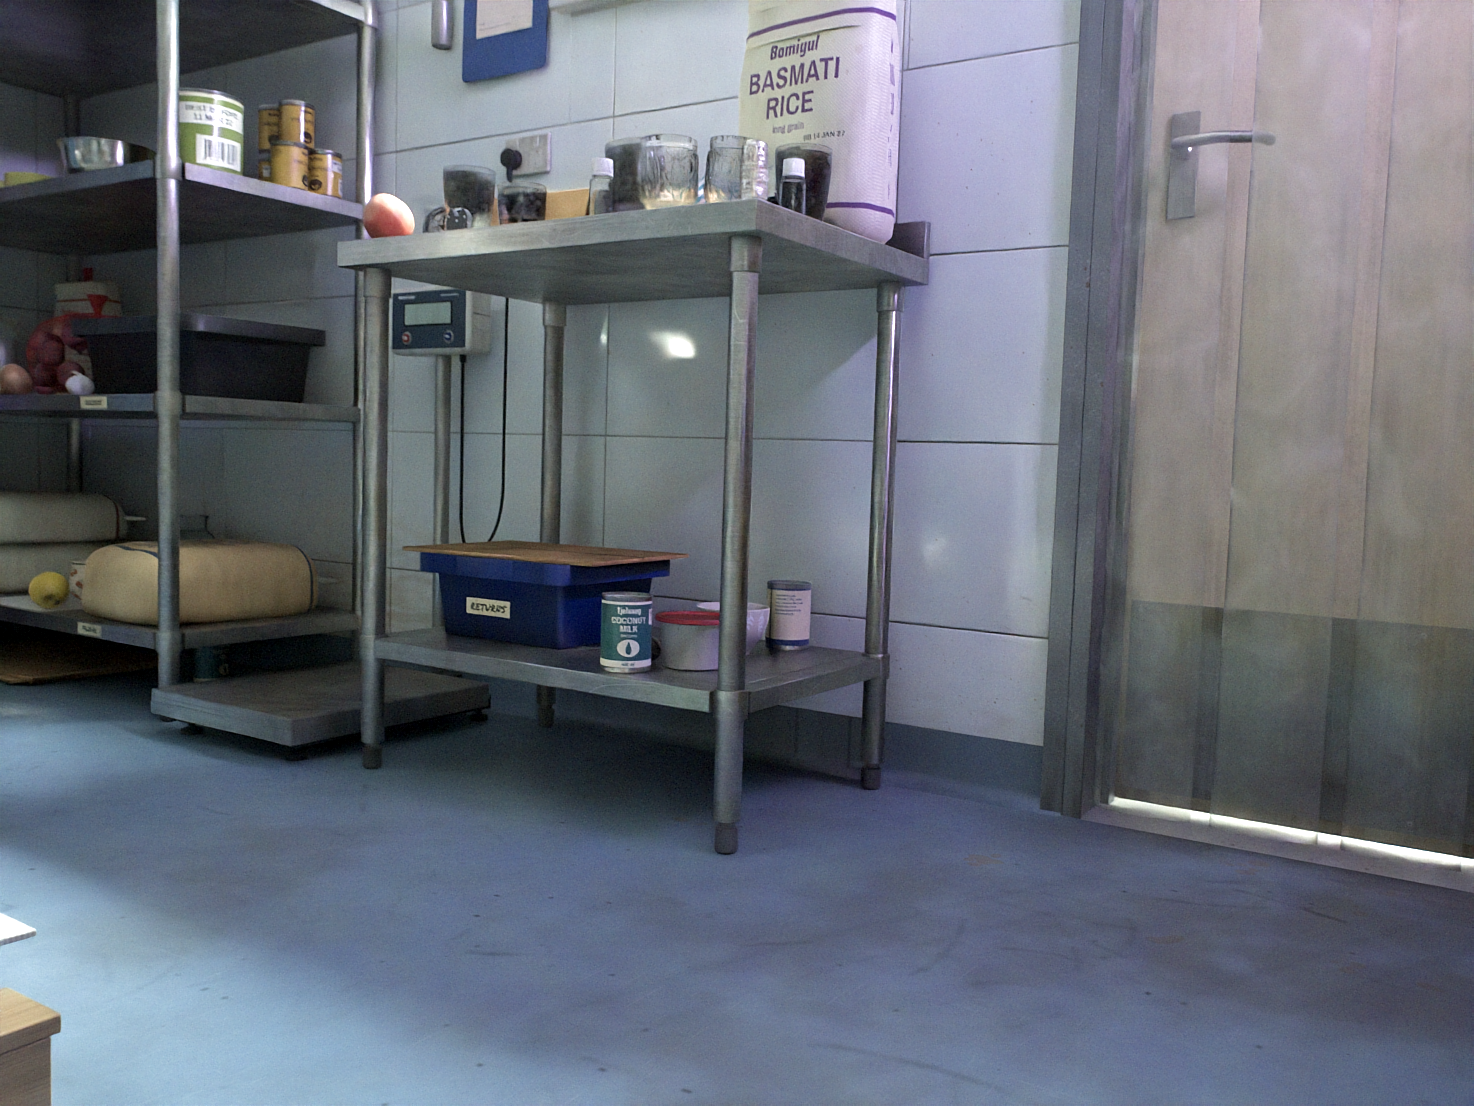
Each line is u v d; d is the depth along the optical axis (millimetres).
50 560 2956
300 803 1851
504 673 1873
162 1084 1027
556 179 2434
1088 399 1864
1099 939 1412
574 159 2407
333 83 2779
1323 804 1828
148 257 3199
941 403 2008
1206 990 1281
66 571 2986
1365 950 1405
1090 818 1898
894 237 2006
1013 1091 1060
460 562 2033
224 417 2675
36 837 1654
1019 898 1539
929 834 1796
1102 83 1832
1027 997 1250
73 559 2762
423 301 2498
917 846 1737
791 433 2166
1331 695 1816
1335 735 1815
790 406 2164
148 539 3254
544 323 2364
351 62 2744
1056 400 1904
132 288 3244
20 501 2909
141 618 2441
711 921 1429
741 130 1978
